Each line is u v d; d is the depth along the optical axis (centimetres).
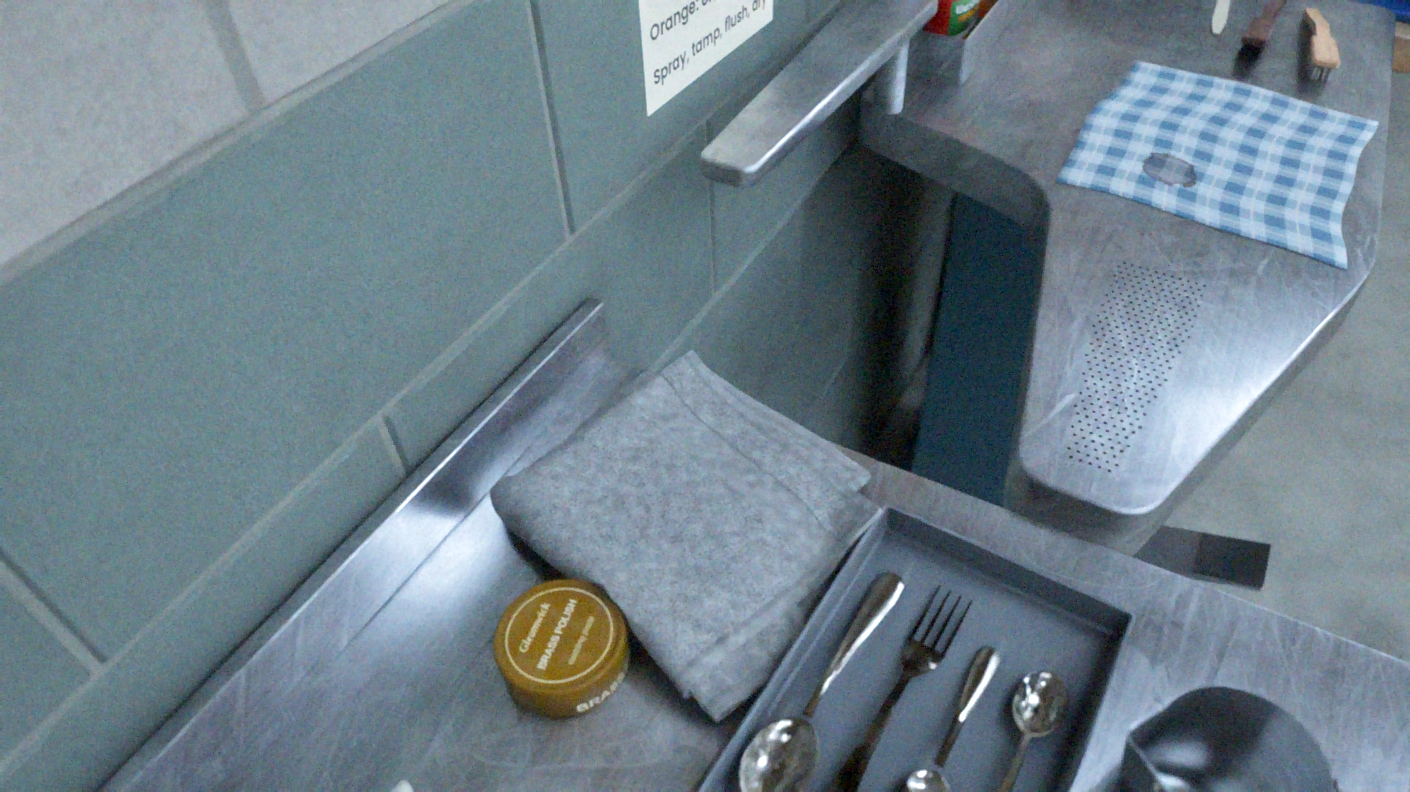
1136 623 59.0
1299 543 169.0
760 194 98.2
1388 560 165.6
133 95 38.0
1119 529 64.1
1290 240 83.1
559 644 56.0
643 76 71.3
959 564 62.3
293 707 57.0
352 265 52.0
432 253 57.4
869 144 106.7
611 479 65.4
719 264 95.1
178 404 44.9
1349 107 99.8
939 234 178.7
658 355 89.8
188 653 50.6
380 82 49.3
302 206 47.6
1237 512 174.6
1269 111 99.4
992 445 149.3
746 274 102.1
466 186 58.0
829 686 54.7
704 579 59.0
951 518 65.4
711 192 88.5
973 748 53.5
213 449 47.7
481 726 55.8
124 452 43.1
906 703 55.6
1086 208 87.6
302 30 44.1
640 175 76.6
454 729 55.7
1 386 37.1
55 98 35.3
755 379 115.6
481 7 53.9
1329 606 159.6
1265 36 106.4
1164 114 99.4
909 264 166.2
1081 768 52.7
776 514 63.2
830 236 122.6
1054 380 71.8
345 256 51.3
